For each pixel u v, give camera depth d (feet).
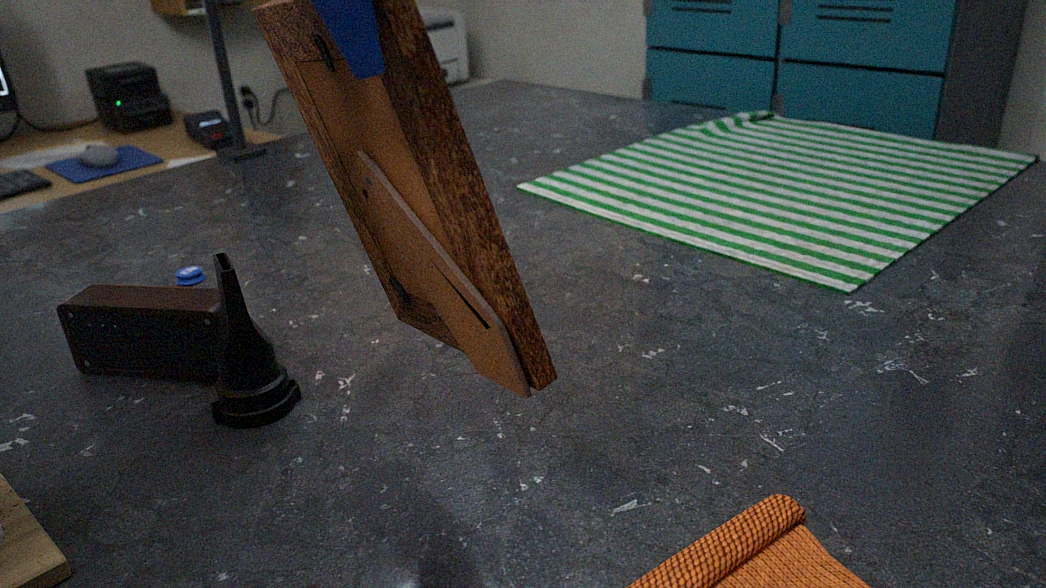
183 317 2.191
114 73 6.596
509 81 5.580
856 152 3.757
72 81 7.095
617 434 1.963
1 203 5.215
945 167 3.508
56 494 1.873
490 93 5.286
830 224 3.015
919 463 1.810
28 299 2.831
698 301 2.554
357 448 1.968
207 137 6.038
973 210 3.096
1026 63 5.417
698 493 1.761
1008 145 5.667
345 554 1.654
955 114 4.731
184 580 1.613
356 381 2.240
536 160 3.949
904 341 2.275
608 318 2.486
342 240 3.163
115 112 6.555
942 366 2.152
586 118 4.600
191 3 7.481
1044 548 1.569
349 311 2.619
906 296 2.510
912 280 2.604
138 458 1.979
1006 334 2.279
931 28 4.371
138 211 3.592
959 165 3.522
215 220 3.438
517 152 4.084
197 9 7.157
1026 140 5.581
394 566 1.617
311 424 2.068
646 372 2.203
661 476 1.817
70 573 1.633
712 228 3.041
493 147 4.185
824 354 2.236
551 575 1.574
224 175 4.000
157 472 1.926
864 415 1.979
